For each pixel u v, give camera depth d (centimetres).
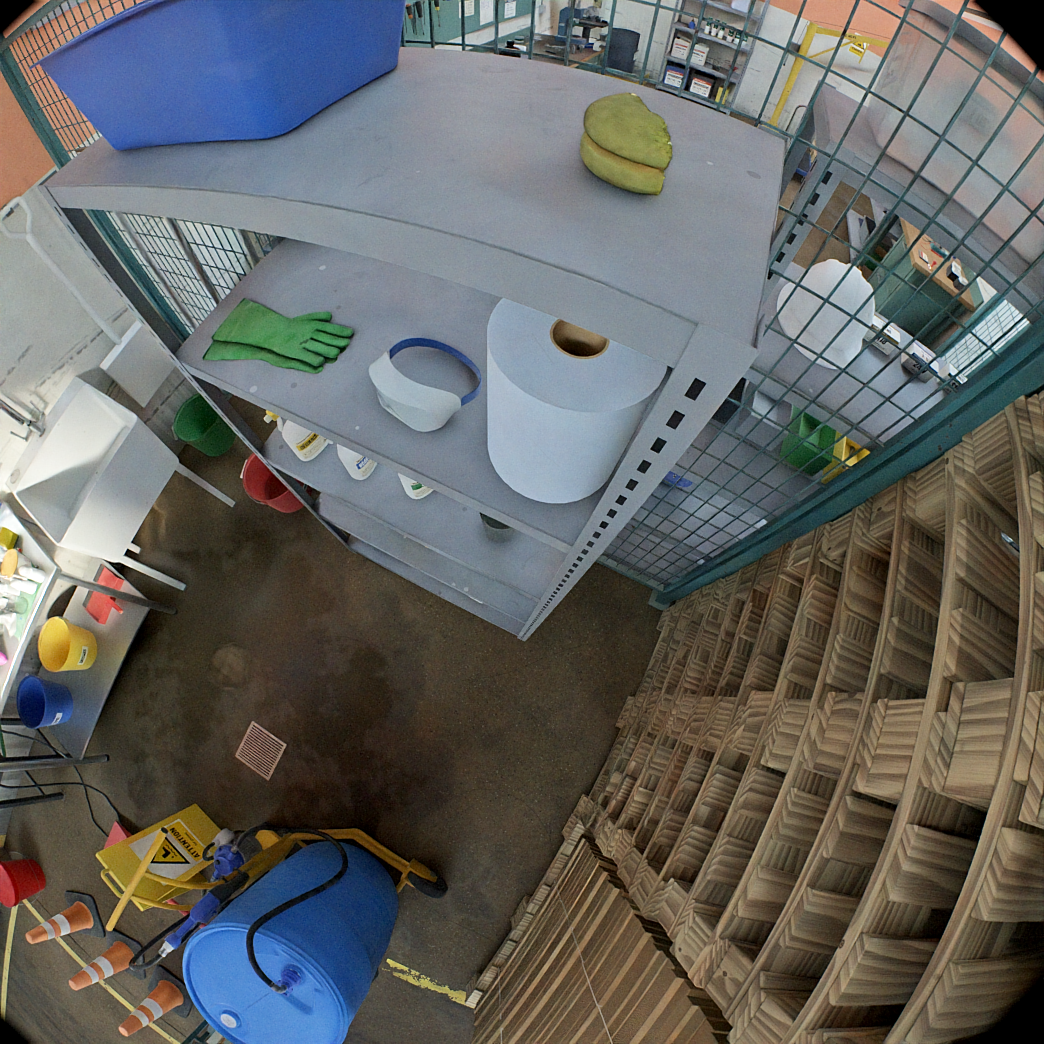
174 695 180.7
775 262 56.4
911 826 35.8
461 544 109.2
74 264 115.5
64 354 130.6
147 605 171.3
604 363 45.7
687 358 25.3
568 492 62.6
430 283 80.4
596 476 60.0
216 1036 110.3
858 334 73.6
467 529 110.5
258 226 30.5
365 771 175.9
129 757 168.0
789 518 102.4
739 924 56.0
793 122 383.7
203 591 198.2
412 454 68.2
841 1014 28.0
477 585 150.3
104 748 167.7
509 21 248.4
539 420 47.0
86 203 34.4
